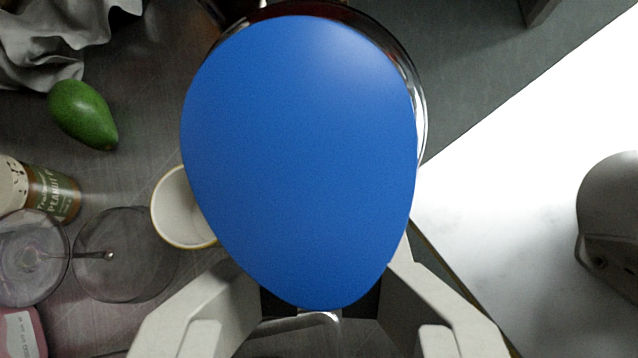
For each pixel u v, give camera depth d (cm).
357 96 6.8
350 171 6.9
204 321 7.3
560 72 52.4
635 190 42.0
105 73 51.7
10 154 51.2
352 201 7.0
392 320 9.1
